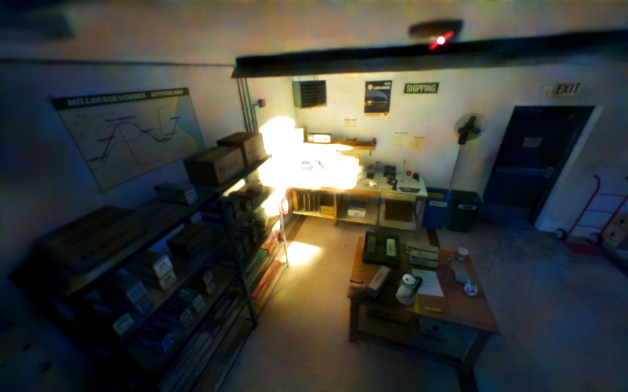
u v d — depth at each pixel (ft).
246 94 8.768
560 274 9.911
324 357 7.401
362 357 7.357
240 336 7.599
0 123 3.259
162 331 4.858
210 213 6.476
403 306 6.194
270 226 8.843
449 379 6.747
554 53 3.057
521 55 3.161
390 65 3.638
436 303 6.233
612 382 6.531
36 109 3.579
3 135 3.295
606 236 11.256
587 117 10.115
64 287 3.219
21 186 3.508
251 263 8.381
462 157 12.009
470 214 12.034
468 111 10.969
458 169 12.351
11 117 3.349
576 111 10.414
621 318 8.128
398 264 7.295
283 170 12.731
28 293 3.674
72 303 3.107
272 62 4.401
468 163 12.058
